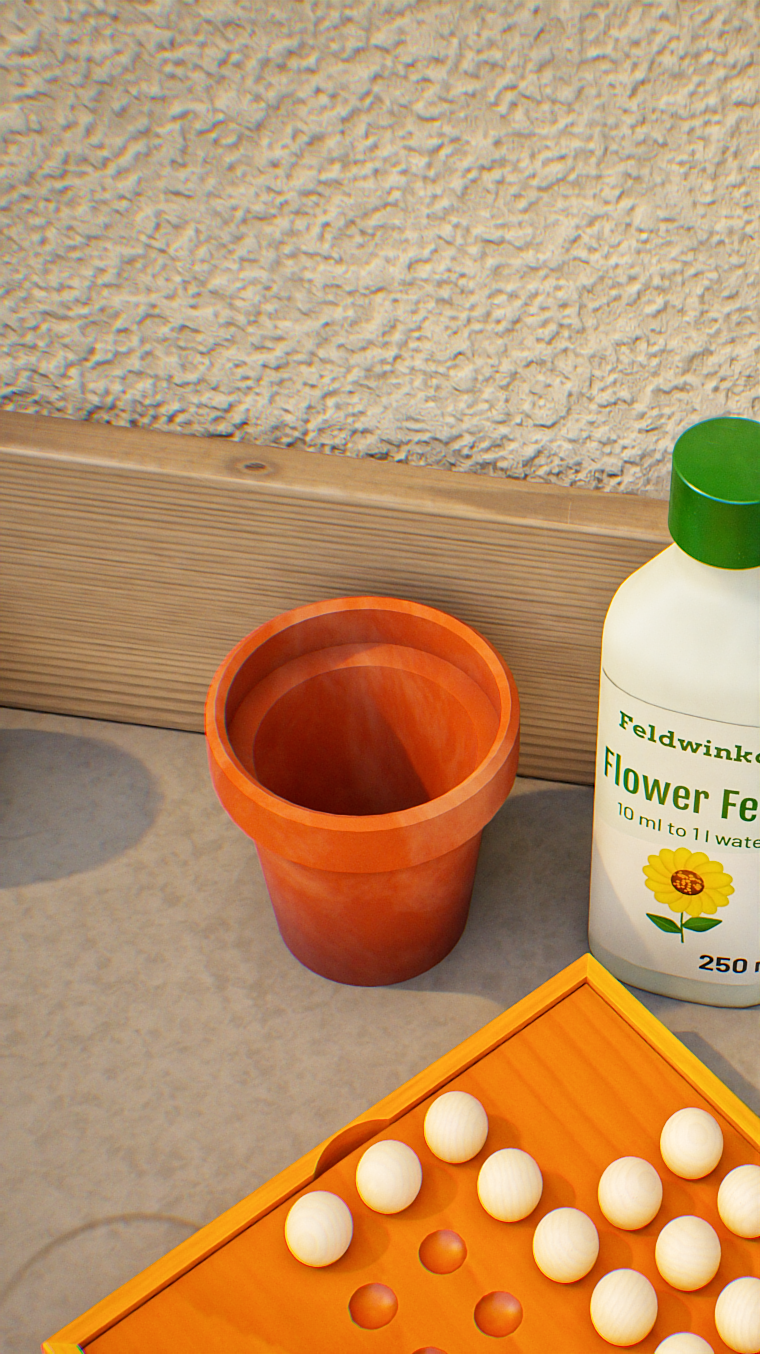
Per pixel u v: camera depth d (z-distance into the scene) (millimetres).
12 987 723
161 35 675
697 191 694
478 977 744
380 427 762
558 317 728
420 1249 629
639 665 657
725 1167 657
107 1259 659
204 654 781
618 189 696
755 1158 661
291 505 735
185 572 757
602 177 694
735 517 619
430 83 678
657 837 698
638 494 771
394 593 756
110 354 751
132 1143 687
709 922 717
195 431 769
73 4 671
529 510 733
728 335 727
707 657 650
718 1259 625
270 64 678
